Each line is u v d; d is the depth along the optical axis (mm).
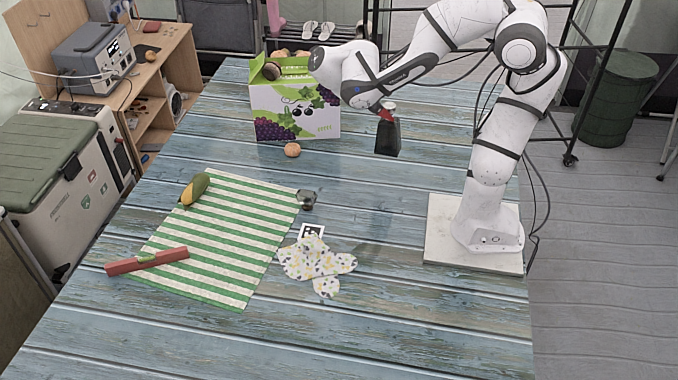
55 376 1257
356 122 2018
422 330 1346
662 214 2786
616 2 3026
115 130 2369
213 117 2045
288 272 1480
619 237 2667
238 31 3325
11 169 1984
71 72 2412
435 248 1527
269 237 1577
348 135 1957
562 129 3346
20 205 1846
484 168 1256
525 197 2885
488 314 1381
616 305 2365
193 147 1907
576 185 2956
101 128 2267
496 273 1477
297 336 1334
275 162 1843
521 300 1413
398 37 4280
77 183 2129
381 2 3242
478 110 2075
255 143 1923
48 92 2505
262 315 1381
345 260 1511
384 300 1414
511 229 1486
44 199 1939
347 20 3362
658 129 3343
